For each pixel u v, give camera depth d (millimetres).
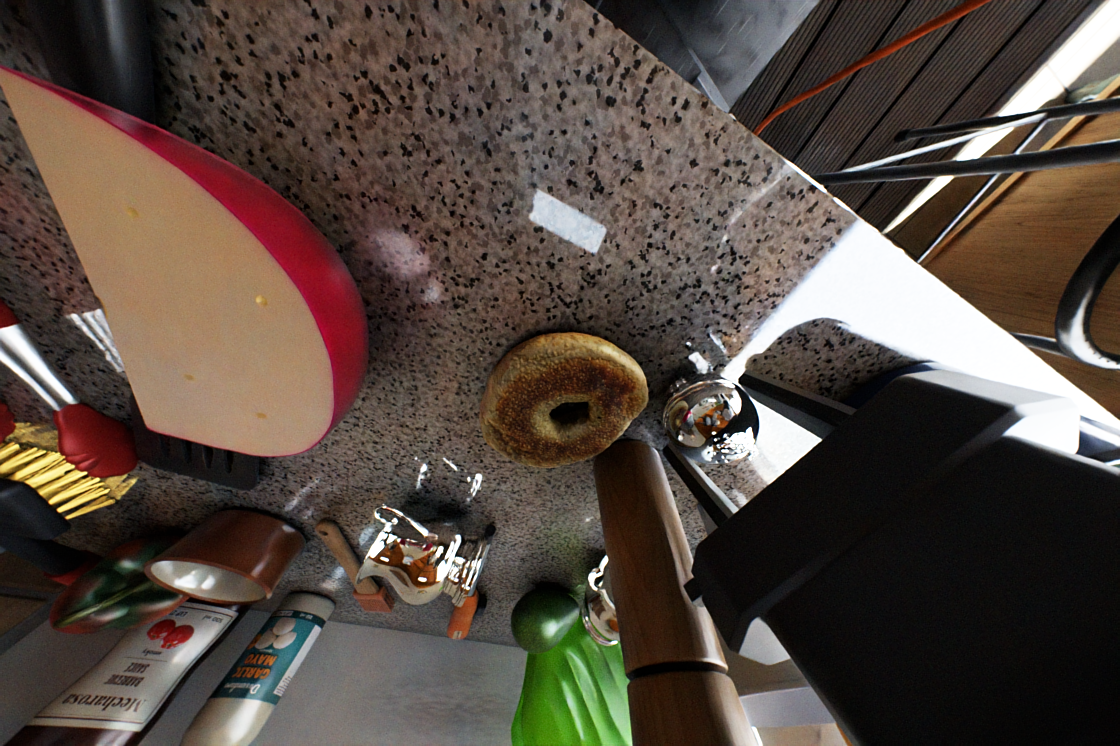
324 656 377
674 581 126
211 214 79
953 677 53
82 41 86
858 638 64
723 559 91
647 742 93
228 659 343
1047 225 682
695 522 264
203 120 108
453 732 374
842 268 139
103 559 230
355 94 105
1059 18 670
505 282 142
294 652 310
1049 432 70
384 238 131
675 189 121
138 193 76
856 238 132
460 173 118
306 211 125
